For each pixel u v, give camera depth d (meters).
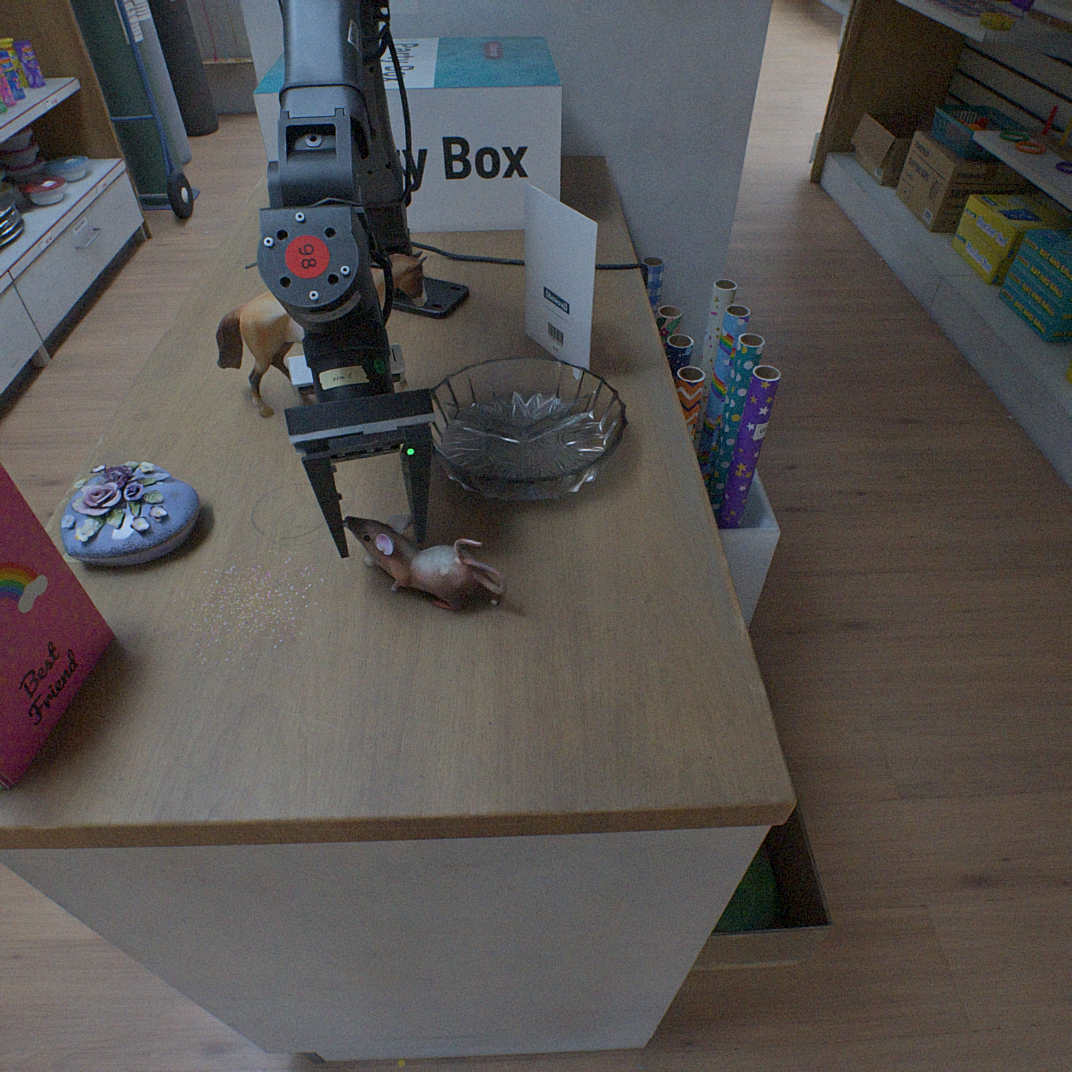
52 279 2.461
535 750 0.495
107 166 2.856
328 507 0.525
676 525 0.647
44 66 2.677
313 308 0.440
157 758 0.489
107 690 0.526
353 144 0.513
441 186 1.031
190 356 0.839
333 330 0.486
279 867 0.537
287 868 0.539
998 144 2.421
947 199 2.786
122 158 2.926
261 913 0.607
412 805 0.468
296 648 0.553
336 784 0.477
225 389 0.792
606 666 0.543
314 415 0.496
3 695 0.457
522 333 0.874
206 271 0.989
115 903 0.581
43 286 2.412
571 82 1.247
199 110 4.054
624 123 1.298
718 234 1.449
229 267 0.997
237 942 0.661
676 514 0.657
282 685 0.530
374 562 0.607
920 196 2.948
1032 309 2.342
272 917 0.615
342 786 0.476
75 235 2.597
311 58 0.511
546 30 1.191
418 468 0.528
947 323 2.601
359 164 0.538
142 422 0.751
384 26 0.655
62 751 0.491
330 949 0.685
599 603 0.585
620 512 0.658
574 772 0.484
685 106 1.281
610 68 1.234
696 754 0.493
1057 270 2.225
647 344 0.858
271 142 0.972
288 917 0.616
